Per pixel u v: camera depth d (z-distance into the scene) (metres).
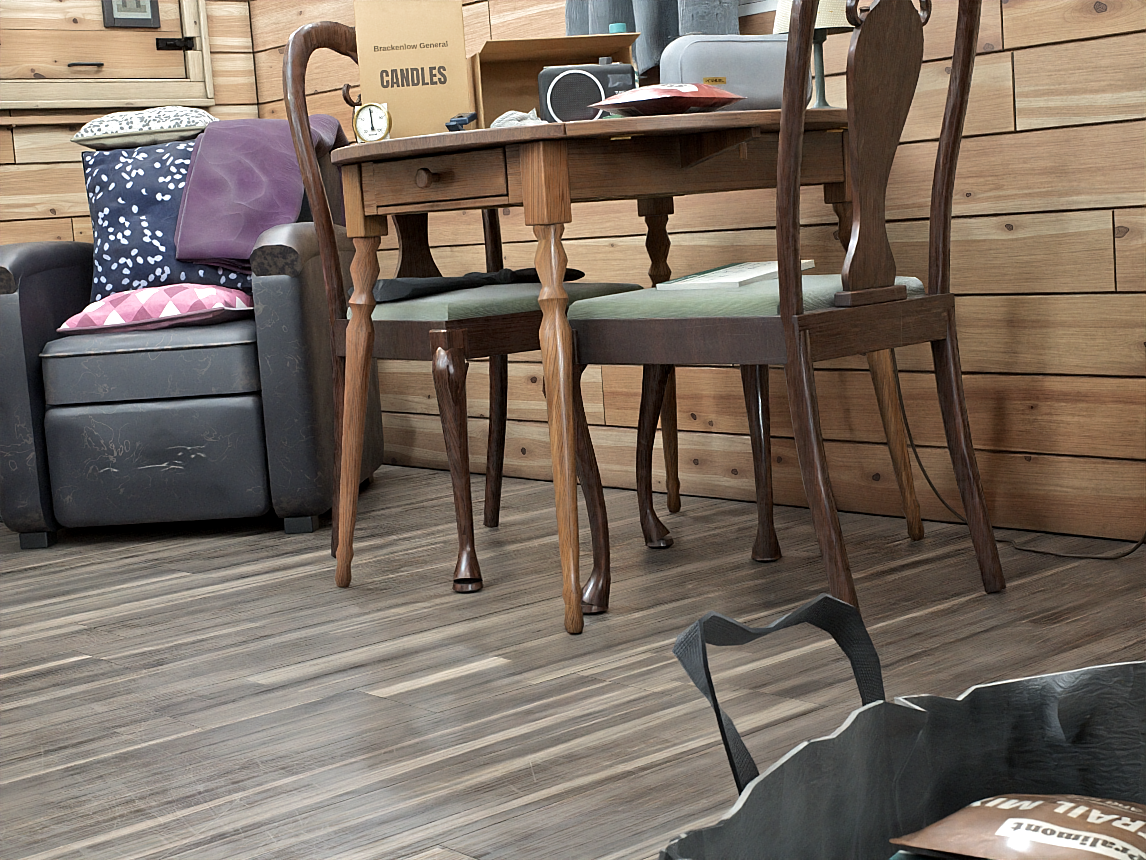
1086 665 2.208
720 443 3.633
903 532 3.159
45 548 3.648
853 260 2.474
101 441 3.578
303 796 1.913
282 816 1.852
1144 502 2.905
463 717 2.175
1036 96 2.960
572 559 2.560
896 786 1.107
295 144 3.174
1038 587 2.654
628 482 3.865
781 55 2.898
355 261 2.940
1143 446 2.892
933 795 1.182
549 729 2.098
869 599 2.655
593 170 2.617
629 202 3.746
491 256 3.397
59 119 4.413
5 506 3.604
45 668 2.590
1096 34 2.859
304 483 3.550
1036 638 2.356
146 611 2.944
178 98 4.634
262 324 3.516
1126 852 0.900
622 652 2.440
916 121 3.152
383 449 4.271
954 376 2.632
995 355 3.089
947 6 3.071
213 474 3.571
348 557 3.011
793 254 2.367
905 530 3.177
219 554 3.433
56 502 3.611
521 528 3.481
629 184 2.665
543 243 2.576
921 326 2.581
